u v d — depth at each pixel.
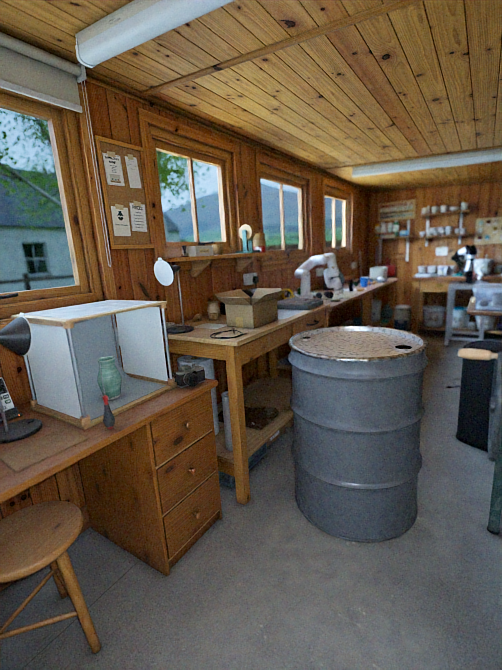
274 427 2.153
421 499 1.813
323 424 1.507
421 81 1.722
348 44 1.391
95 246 1.711
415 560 1.465
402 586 1.357
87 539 1.682
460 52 1.462
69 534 1.123
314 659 1.132
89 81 1.602
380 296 5.677
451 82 1.738
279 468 2.145
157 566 1.480
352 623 1.234
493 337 4.733
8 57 1.309
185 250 2.010
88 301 1.701
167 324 2.043
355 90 1.814
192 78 1.632
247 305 1.866
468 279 4.274
